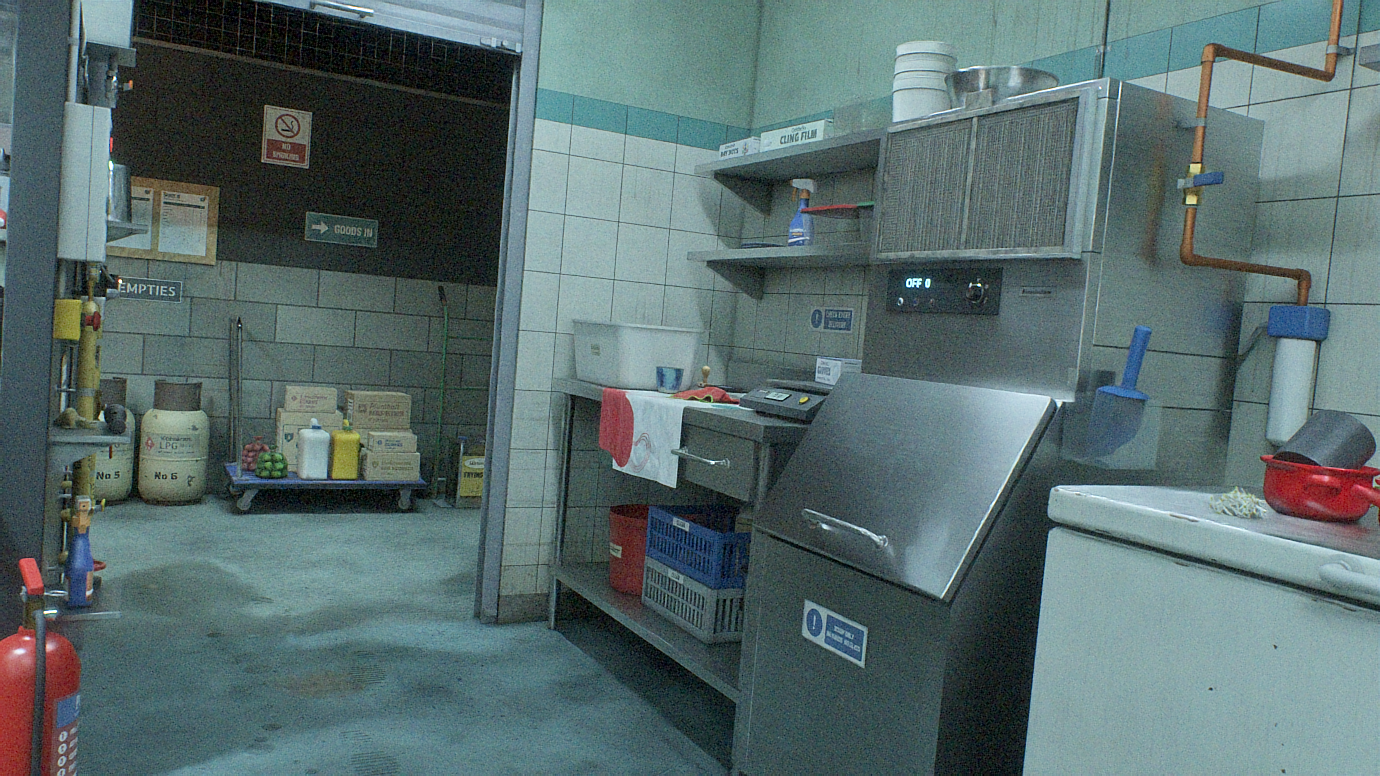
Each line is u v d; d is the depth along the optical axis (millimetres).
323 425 5241
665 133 3626
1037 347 1867
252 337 5315
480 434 5940
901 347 2194
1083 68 2465
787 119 3578
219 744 2391
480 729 2603
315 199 5399
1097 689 1488
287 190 5330
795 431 2365
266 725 2518
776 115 3641
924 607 1748
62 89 1927
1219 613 1330
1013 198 1970
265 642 3116
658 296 3672
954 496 1799
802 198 3187
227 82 5152
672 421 2696
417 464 5227
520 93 3381
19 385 1938
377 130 5515
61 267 2065
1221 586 1329
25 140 1907
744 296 3774
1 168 2460
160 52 5001
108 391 4775
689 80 3652
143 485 4899
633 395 2924
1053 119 1847
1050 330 1842
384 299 5613
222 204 5192
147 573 3749
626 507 3383
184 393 4925
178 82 5049
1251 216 1972
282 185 5316
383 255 5590
